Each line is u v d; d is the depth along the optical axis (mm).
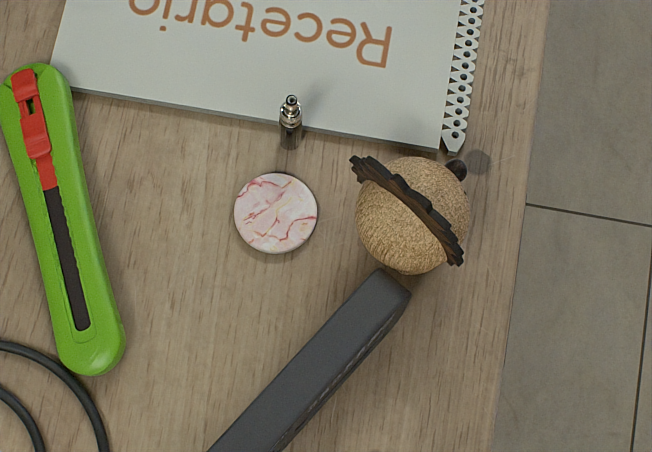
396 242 622
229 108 695
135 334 665
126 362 661
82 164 679
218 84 699
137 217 683
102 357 644
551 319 1606
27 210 671
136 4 710
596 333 1603
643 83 1701
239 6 712
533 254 1629
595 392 1582
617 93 1695
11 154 679
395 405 659
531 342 1597
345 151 697
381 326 623
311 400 606
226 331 667
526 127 705
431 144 693
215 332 667
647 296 1619
